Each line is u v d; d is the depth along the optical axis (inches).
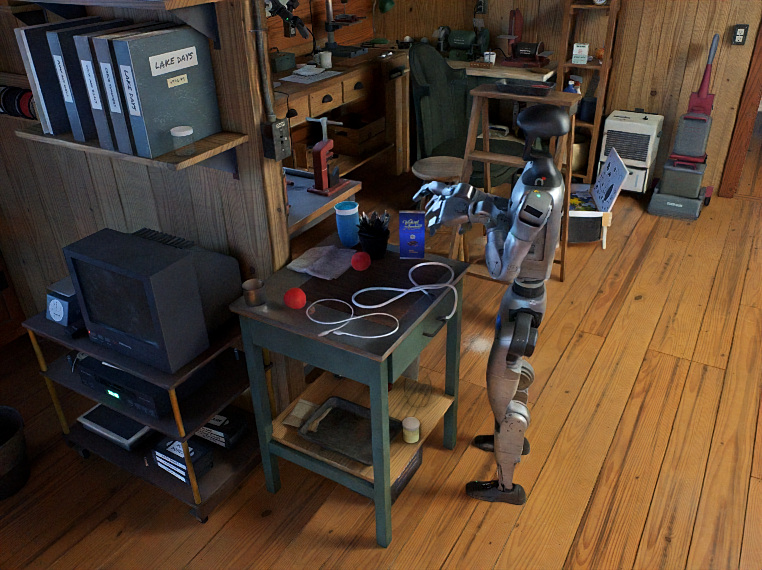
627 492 88.05
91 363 83.12
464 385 108.55
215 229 83.84
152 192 87.31
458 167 129.69
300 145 166.87
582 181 186.49
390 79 170.57
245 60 68.92
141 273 67.66
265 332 74.57
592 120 172.25
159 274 68.10
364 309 72.74
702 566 77.98
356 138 176.47
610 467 92.02
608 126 168.38
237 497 89.02
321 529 84.06
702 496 87.11
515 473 91.49
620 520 84.10
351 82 160.99
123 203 91.65
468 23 189.04
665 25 163.51
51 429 101.82
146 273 67.63
